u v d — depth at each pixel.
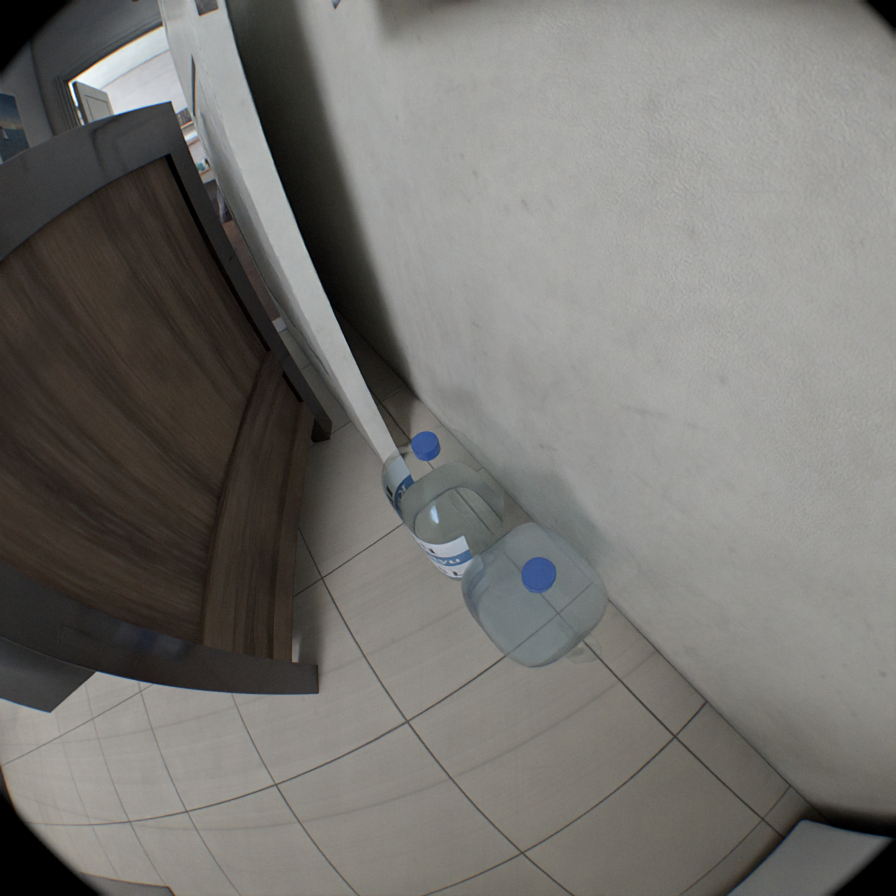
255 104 0.648
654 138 0.130
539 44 0.129
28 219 0.106
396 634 0.587
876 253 0.068
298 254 0.393
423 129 0.269
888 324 0.077
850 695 0.137
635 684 0.473
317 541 0.717
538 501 0.605
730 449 0.209
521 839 0.325
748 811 0.244
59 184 0.130
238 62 0.182
